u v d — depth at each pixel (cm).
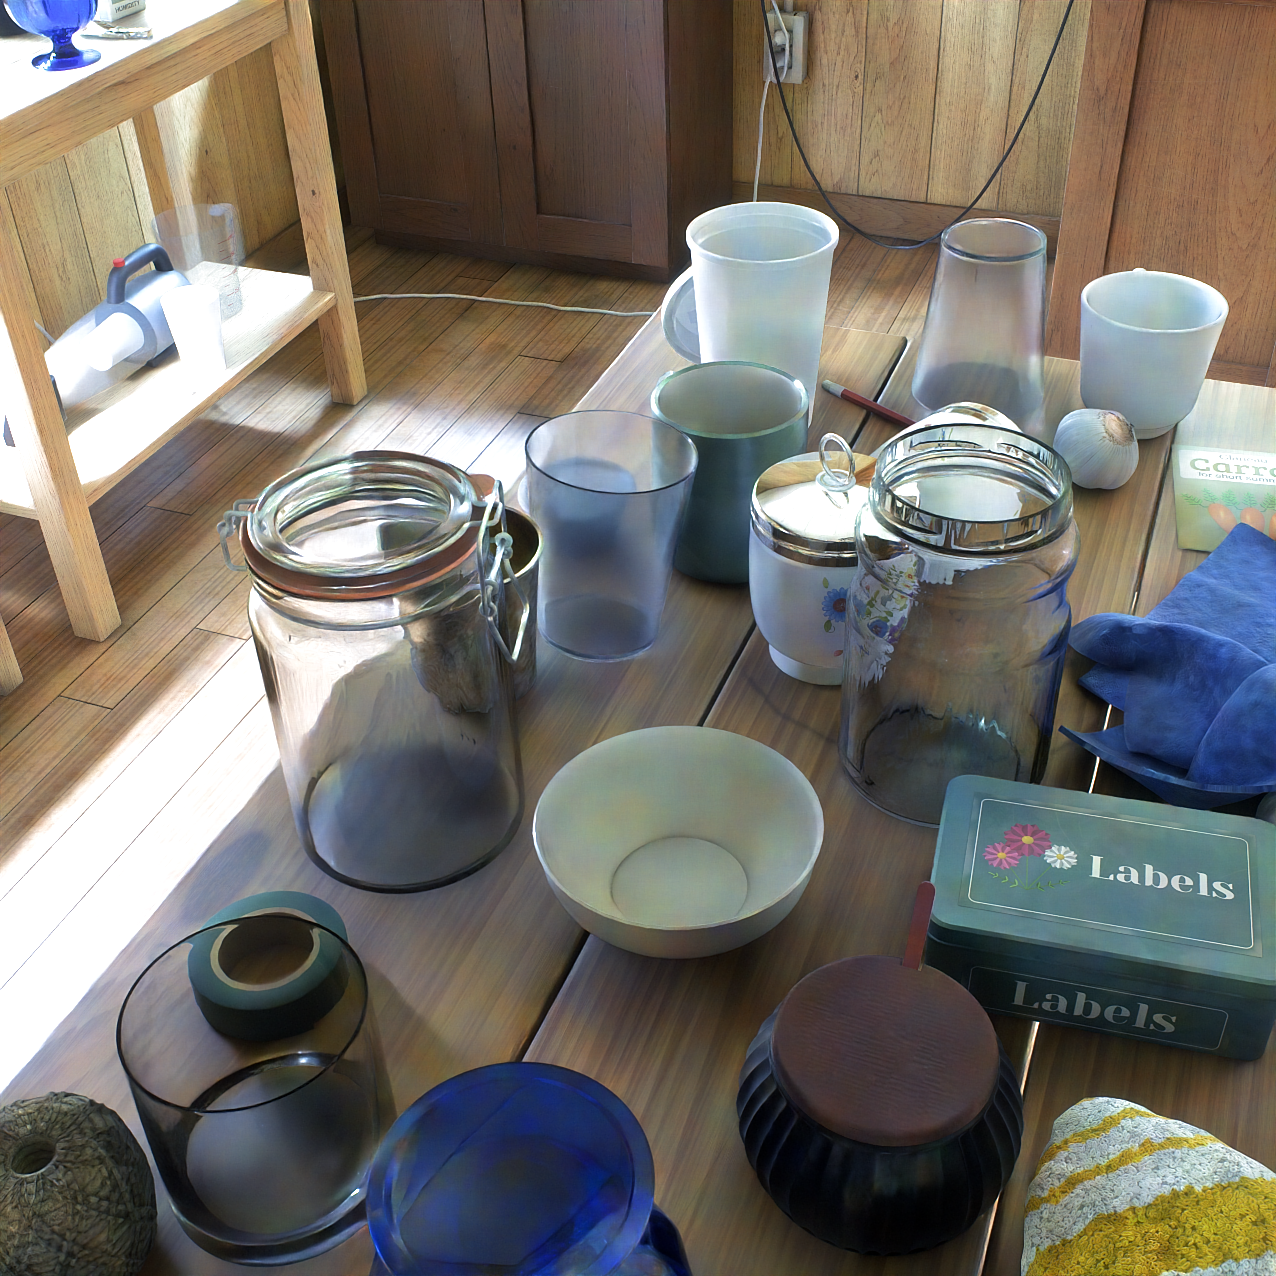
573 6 261.3
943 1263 53.2
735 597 84.4
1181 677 73.7
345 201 313.5
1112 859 61.1
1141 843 61.8
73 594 202.7
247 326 235.6
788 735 75.2
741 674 79.1
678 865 67.7
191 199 269.4
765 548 74.2
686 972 63.7
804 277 90.1
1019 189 290.3
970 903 59.5
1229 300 226.0
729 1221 54.7
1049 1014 60.2
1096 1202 49.2
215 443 247.8
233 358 227.3
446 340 274.3
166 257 226.4
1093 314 91.9
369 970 64.3
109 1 196.0
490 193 287.0
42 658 204.2
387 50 278.7
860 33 284.4
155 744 189.8
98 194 247.3
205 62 204.4
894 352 106.6
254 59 278.3
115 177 250.2
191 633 207.6
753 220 96.0
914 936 55.1
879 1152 50.1
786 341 92.4
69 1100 52.6
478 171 285.3
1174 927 58.2
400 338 275.4
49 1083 60.3
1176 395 92.9
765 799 68.4
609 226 282.0
